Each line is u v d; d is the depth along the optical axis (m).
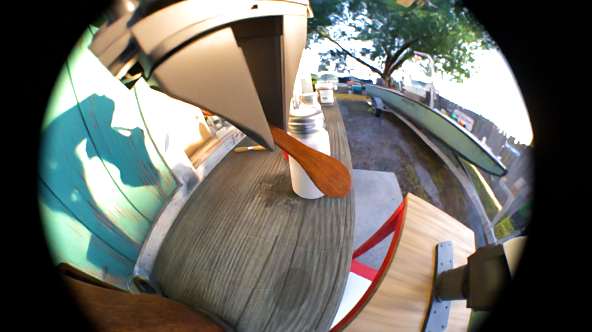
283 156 0.259
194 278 0.092
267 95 0.056
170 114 0.281
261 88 0.053
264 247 0.129
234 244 0.135
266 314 0.064
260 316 0.061
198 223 0.167
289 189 0.189
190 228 0.160
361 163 1.495
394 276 0.088
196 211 0.188
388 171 1.277
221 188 0.222
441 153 0.732
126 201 0.072
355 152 1.691
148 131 0.118
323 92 0.494
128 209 0.075
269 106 0.064
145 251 0.085
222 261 0.117
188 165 0.223
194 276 0.095
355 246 0.803
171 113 0.284
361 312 0.064
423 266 0.063
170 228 0.161
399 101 1.443
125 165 0.073
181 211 0.194
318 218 0.145
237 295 0.082
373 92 2.848
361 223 0.936
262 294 0.084
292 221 0.149
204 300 0.068
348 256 0.101
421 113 0.883
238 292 0.086
